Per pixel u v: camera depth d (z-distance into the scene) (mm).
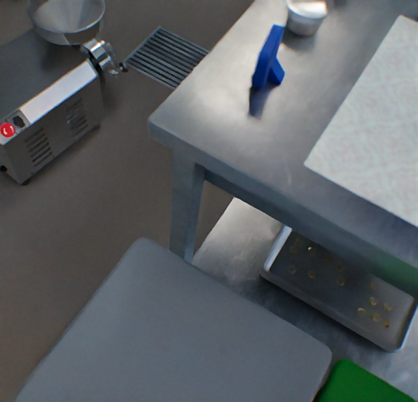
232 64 735
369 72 752
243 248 1360
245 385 776
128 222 1589
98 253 1526
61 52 1537
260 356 801
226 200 1665
